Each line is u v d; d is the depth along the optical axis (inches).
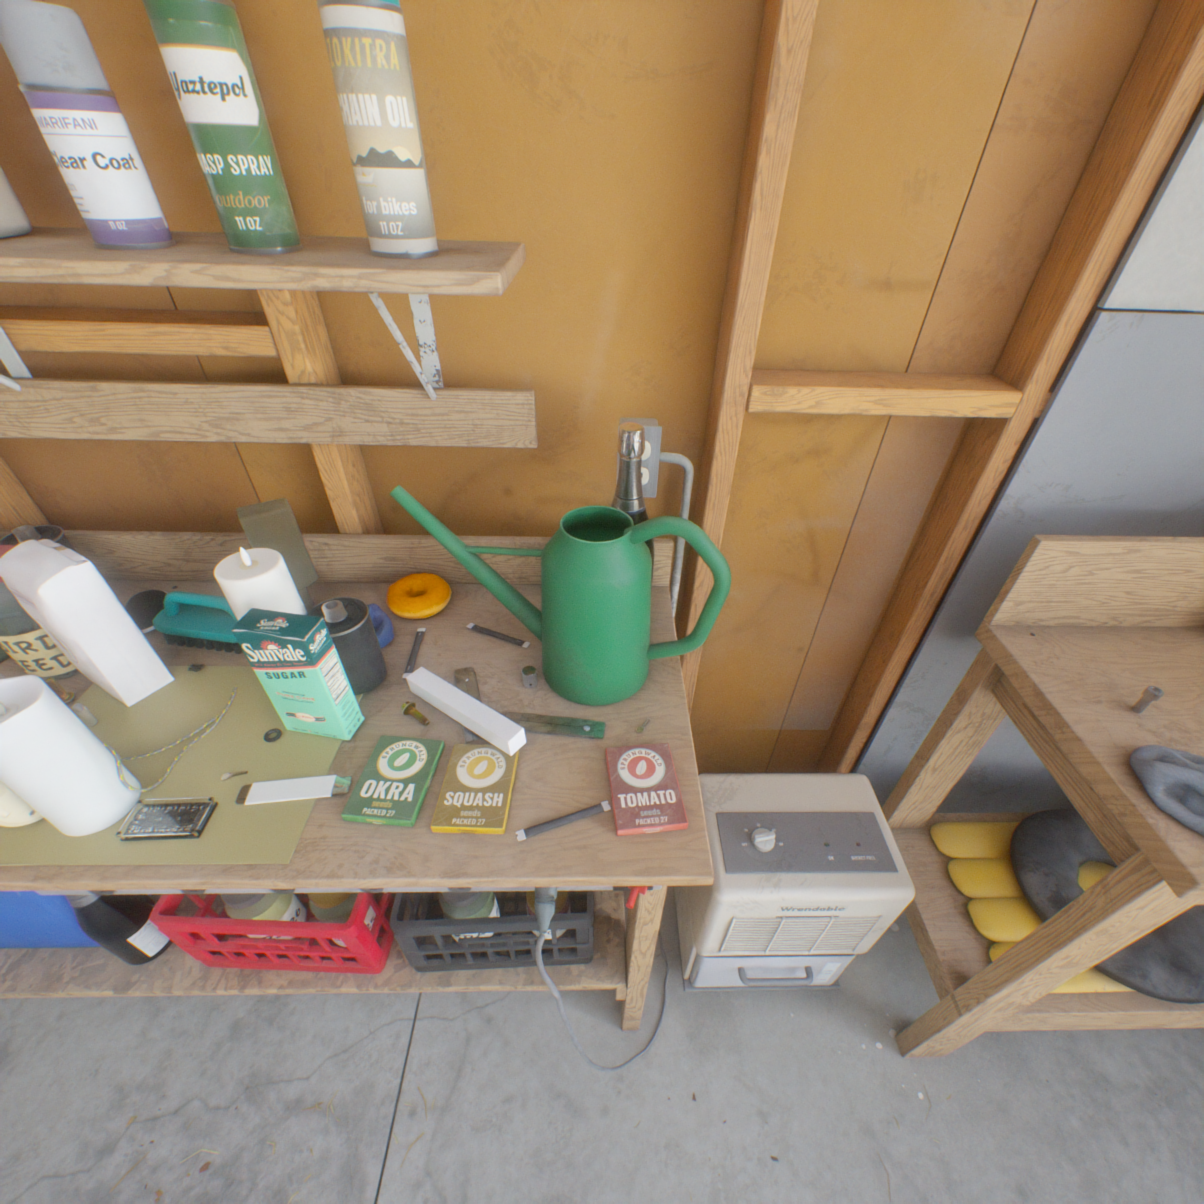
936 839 48.20
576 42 24.68
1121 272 27.49
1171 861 24.13
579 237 29.35
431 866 23.39
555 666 29.61
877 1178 40.95
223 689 30.41
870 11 24.25
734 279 28.78
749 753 59.35
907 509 40.42
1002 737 51.96
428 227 21.58
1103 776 27.39
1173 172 25.04
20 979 38.82
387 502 39.18
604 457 37.34
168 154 26.85
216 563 36.96
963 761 43.18
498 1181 40.26
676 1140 42.21
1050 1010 39.19
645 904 30.87
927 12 24.31
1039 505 35.95
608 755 27.38
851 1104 44.12
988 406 32.26
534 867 23.49
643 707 30.44
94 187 19.97
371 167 19.77
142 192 20.85
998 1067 46.21
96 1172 40.02
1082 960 31.88
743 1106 43.84
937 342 33.08
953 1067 46.12
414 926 34.83
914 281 30.99
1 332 28.39
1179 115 24.11
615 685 29.59
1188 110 24.01
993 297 31.59
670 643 30.03
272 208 20.86
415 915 39.13
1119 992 40.17
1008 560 38.74
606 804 25.71
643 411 35.39
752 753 59.36
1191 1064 46.74
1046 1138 42.91
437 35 24.45
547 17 24.17
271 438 31.66
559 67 25.18
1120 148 25.92
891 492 39.49
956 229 29.49
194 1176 40.01
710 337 32.65
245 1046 45.82
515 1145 41.74
